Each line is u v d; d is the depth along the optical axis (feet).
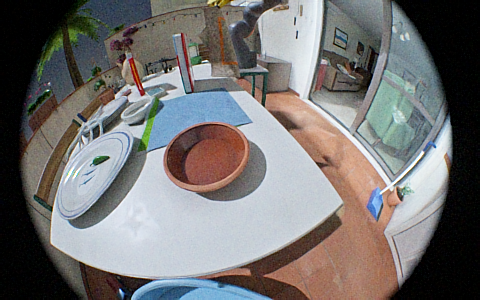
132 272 0.239
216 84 1.411
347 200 2.476
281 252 1.952
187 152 0.653
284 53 6.062
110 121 1.007
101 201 0.441
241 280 1.600
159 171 0.602
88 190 0.452
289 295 1.218
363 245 1.488
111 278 0.835
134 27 4.141
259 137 0.749
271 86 6.470
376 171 2.870
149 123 0.910
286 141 0.719
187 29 6.153
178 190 0.531
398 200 1.475
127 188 0.521
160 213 0.451
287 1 3.500
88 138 0.897
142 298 0.727
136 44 5.343
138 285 1.153
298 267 1.652
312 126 4.640
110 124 1.023
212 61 1.537
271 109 5.510
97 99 1.529
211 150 0.657
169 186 0.544
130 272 0.235
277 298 1.216
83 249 0.192
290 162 0.616
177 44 0.855
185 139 0.662
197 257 0.340
